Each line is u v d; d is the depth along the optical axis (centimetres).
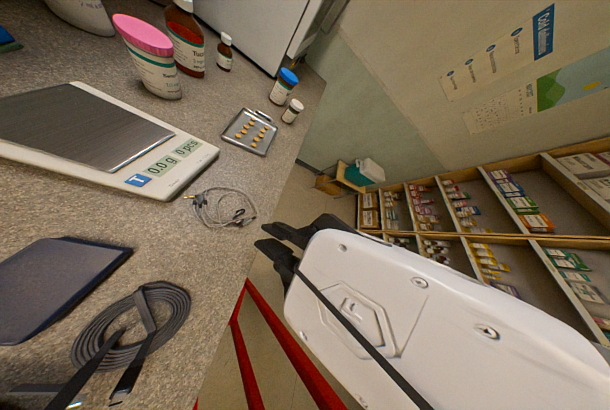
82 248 14.7
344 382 6.5
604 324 62.2
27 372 12.3
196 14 38.1
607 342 57.6
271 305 103.1
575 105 72.0
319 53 71.7
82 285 14.0
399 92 81.3
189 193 23.9
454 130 96.6
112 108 19.0
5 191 14.7
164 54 20.6
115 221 18.2
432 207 151.3
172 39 26.0
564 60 59.0
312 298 8.2
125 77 24.6
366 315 6.4
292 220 140.4
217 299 21.1
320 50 70.5
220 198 26.4
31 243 13.3
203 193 25.1
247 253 25.7
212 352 18.9
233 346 84.0
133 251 18.1
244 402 78.5
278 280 112.2
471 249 103.7
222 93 35.5
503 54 60.4
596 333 59.7
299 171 171.9
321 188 173.0
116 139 18.1
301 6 33.4
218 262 22.8
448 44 60.8
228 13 36.8
